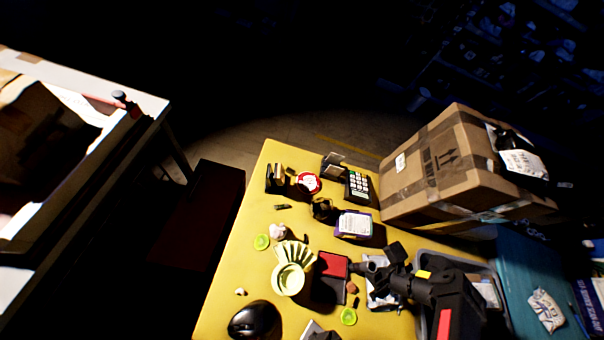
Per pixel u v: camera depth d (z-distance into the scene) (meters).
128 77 1.536
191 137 1.481
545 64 2.021
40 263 0.386
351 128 2.063
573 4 1.676
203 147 1.476
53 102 0.424
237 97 1.779
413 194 0.658
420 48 2.099
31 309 0.806
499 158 0.520
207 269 0.735
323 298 0.618
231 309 0.539
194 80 1.715
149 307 1.014
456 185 0.518
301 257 0.595
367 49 2.907
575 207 2.417
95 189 0.465
